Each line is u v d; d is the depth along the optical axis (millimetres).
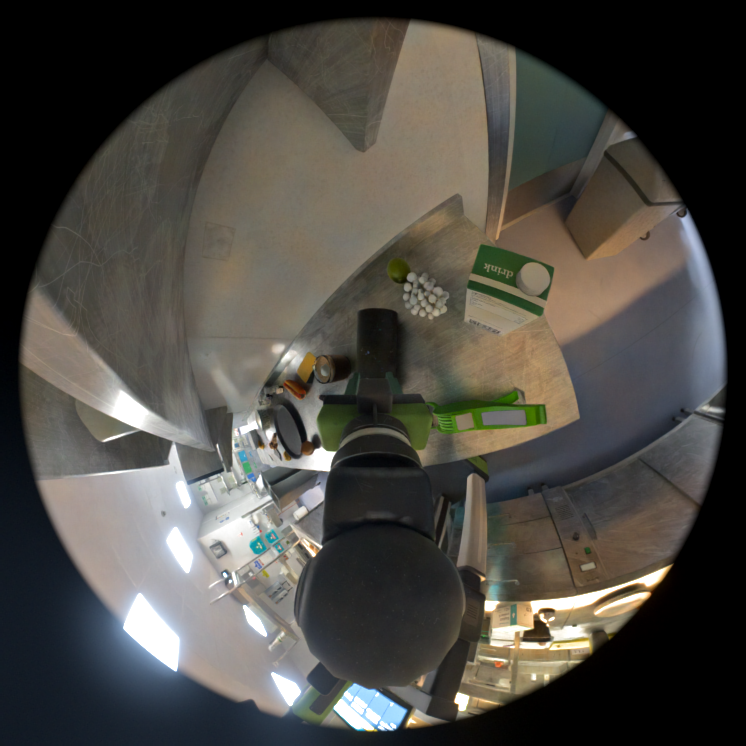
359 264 356
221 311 269
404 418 131
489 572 361
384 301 400
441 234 289
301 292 363
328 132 71
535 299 100
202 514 2047
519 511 608
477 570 267
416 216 255
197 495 2227
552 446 692
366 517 59
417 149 111
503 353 262
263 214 148
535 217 538
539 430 223
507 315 151
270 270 256
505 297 118
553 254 550
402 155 121
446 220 261
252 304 310
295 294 359
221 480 2975
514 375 252
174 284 104
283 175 108
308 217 190
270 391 689
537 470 747
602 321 422
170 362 114
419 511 61
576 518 286
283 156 83
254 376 677
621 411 347
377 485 70
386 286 391
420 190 192
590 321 484
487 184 173
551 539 305
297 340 547
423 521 57
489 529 627
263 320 383
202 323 257
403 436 110
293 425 749
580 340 550
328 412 137
